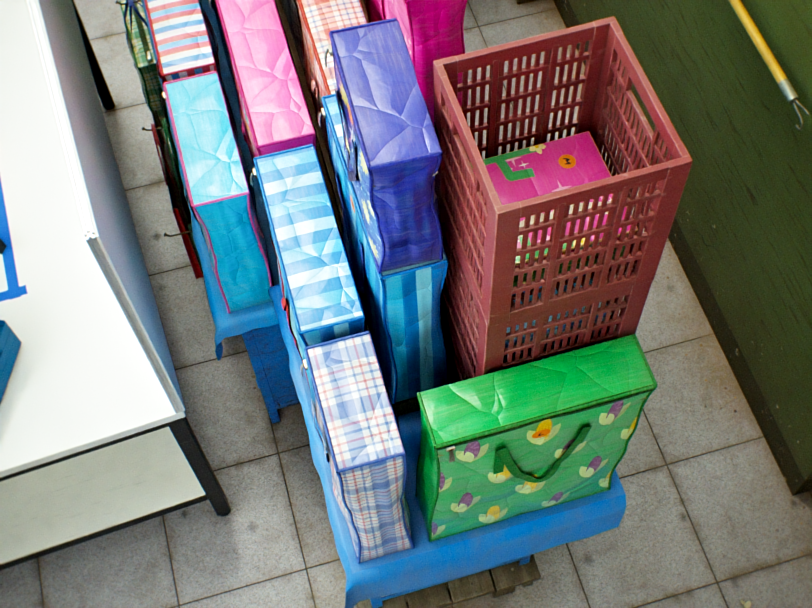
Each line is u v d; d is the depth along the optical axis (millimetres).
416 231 1822
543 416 1916
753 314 3463
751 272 3398
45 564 3455
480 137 1875
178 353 3819
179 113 2524
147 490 3326
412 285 1969
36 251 3061
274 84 2391
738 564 3419
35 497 3321
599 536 3471
